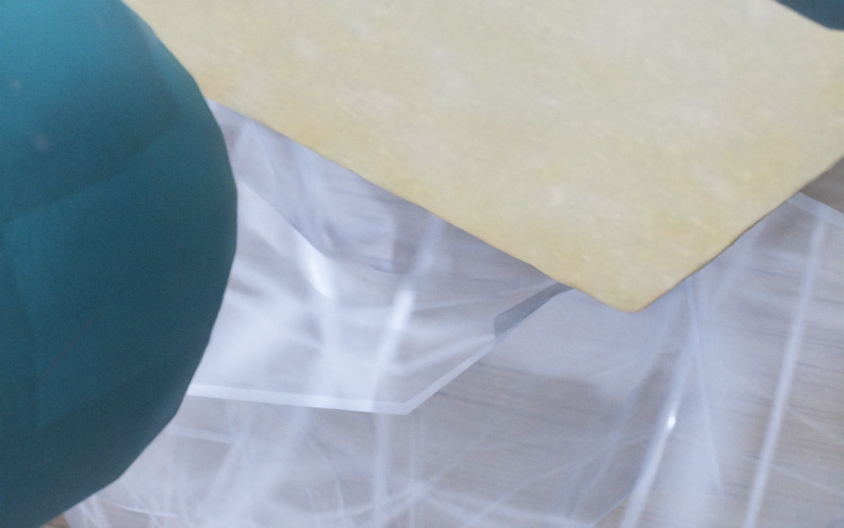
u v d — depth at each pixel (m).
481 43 0.184
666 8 0.170
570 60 0.182
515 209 0.210
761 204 0.193
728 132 0.184
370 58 0.193
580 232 0.210
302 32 0.192
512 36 0.182
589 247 0.212
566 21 0.177
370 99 0.200
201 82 0.208
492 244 0.219
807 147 0.182
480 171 0.206
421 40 0.187
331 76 0.198
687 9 0.169
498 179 0.206
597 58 0.180
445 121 0.199
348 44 0.192
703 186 0.194
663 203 0.199
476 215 0.214
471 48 0.186
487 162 0.204
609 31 0.176
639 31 0.174
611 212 0.204
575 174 0.200
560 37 0.179
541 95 0.189
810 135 0.180
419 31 0.186
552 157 0.198
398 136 0.205
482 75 0.189
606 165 0.196
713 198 0.195
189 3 0.194
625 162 0.195
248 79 0.204
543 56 0.183
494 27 0.181
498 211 0.212
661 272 0.212
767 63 0.172
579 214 0.207
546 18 0.177
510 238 0.216
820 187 0.256
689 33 0.172
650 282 0.215
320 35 0.192
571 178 0.201
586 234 0.210
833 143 0.180
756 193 0.192
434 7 0.181
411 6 0.183
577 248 0.213
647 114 0.186
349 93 0.200
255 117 0.211
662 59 0.177
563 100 0.188
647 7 0.171
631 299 0.219
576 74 0.184
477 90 0.192
